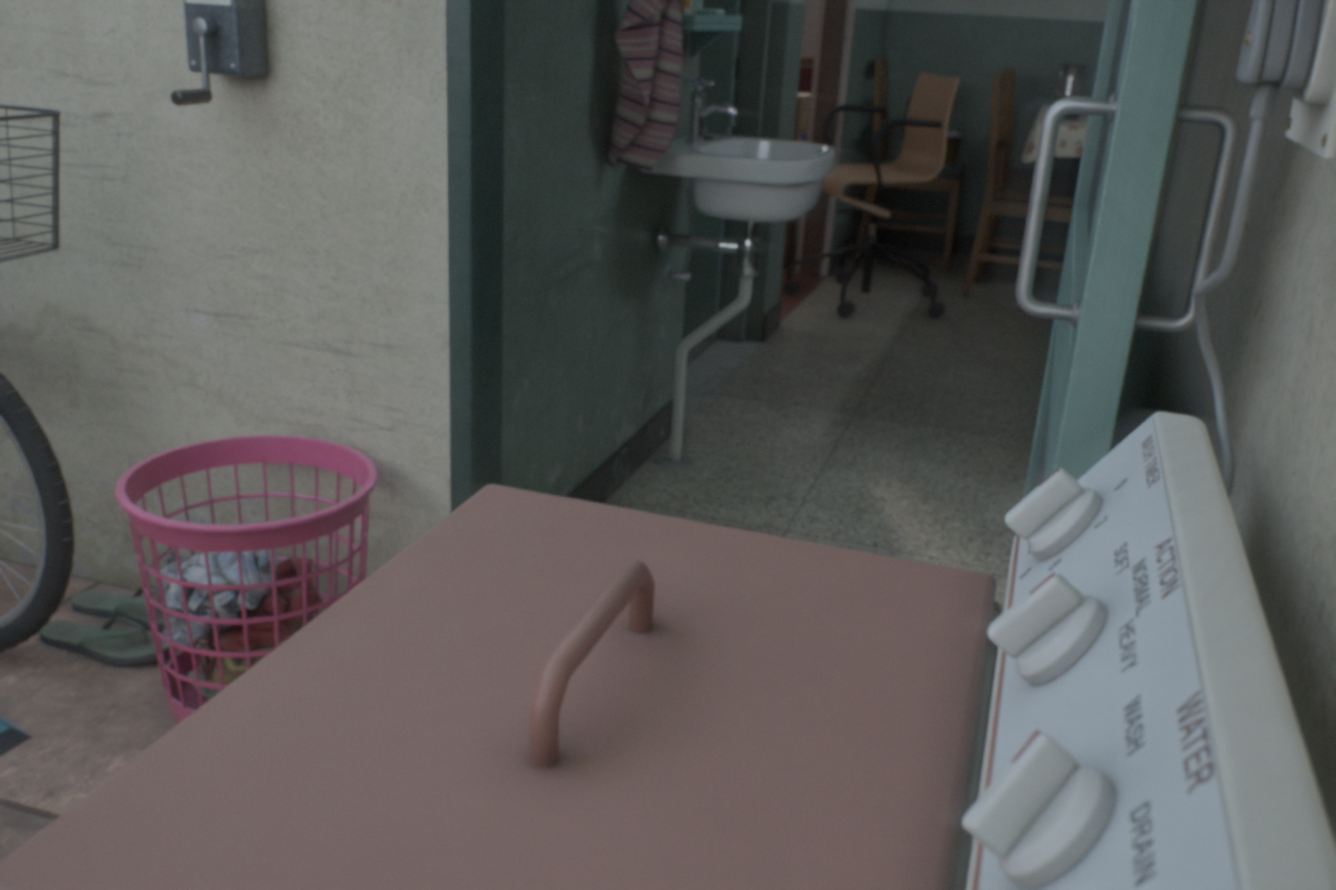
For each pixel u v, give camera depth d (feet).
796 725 1.858
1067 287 3.853
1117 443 5.373
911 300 16.617
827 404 12.034
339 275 6.468
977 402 12.358
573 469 8.709
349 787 1.658
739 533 2.523
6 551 7.959
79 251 6.977
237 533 5.614
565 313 8.083
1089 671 1.579
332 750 1.735
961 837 1.697
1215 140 3.686
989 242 17.752
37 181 6.914
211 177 6.530
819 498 9.708
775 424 11.374
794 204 8.834
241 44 5.963
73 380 7.302
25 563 7.936
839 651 2.080
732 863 1.552
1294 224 2.297
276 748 1.733
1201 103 4.241
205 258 6.711
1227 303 2.942
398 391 6.582
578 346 8.414
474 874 1.507
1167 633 1.473
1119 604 1.665
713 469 10.190
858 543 8.925
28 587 7.631
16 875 1.464
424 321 6.390
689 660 2.025
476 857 1.537
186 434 7.154
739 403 11.917
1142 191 2.307
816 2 27.234
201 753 1.713
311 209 6.394
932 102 15.576
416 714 1.833
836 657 2.060
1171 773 1.222
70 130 6.728
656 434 10.453
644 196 9.266
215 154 6.476
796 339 14.337
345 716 1.818
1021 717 1.650
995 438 11.325
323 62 6.100
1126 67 2.250
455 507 6.704
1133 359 5.264
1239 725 1.222
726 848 1.579
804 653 2.067
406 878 1.494
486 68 6.019
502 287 6.603
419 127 6.045
